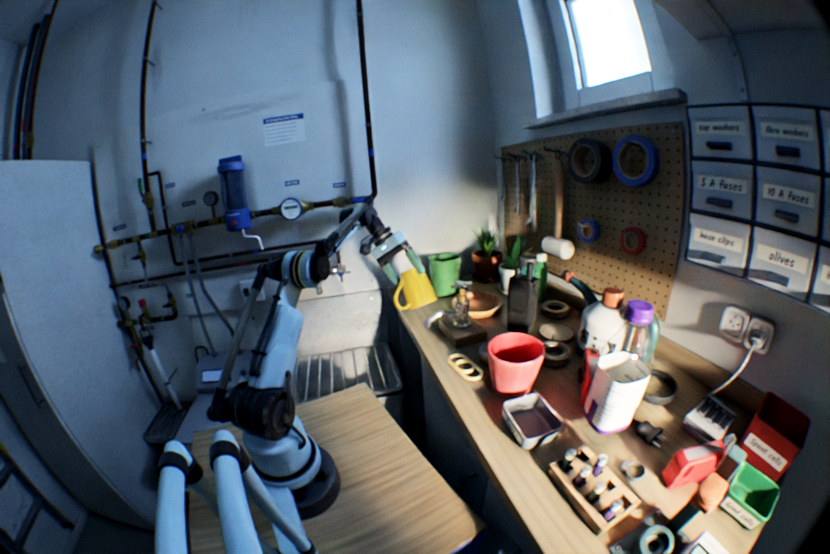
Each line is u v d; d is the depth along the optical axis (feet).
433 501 1.241
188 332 3.236
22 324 1.085
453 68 3.212
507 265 3.289
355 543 1.001
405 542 1.003
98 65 1.914
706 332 1.192
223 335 3.427
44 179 1.444
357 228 2.247
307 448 1.245
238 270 3.223
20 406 1.022
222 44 2.470
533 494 0.926
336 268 3.242
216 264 3.135
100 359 2.247
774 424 0.455
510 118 3.139
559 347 1.898
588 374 1.383
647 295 1.673
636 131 1.514
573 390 1.521
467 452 1.560
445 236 3.788
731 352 0.973
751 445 0.485
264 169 3.006
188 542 2.053
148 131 2.472
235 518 0.300
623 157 1.597
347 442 1.720
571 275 2.205
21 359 1.015
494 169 3.701
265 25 2.536
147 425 2.788
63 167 1.745
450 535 1.020
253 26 2.500
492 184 3.750
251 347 3.563
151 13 1.803
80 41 1.591
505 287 3.150
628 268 1.844
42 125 1.751
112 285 2.698
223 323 3.389
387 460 1.560
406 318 2.814
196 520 0.963
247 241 3.166
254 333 3.525
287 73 2.803
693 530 0.395
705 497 0.315
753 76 0.506
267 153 2.966
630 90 1.706
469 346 2.214
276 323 1.331
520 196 3.196
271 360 1.217
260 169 2.994
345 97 2.996
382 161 3.355
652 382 1.360
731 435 0.495
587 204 2.196
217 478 0.389
